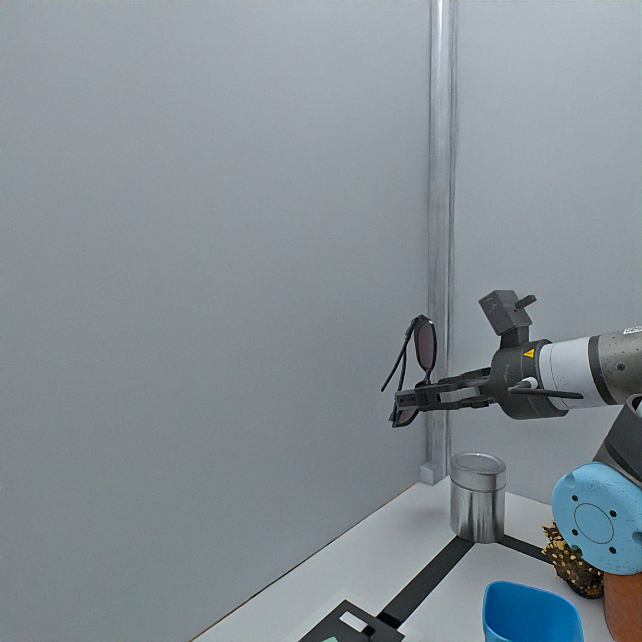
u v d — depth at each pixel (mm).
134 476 378
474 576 511
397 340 670
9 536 314
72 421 339
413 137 667
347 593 488
